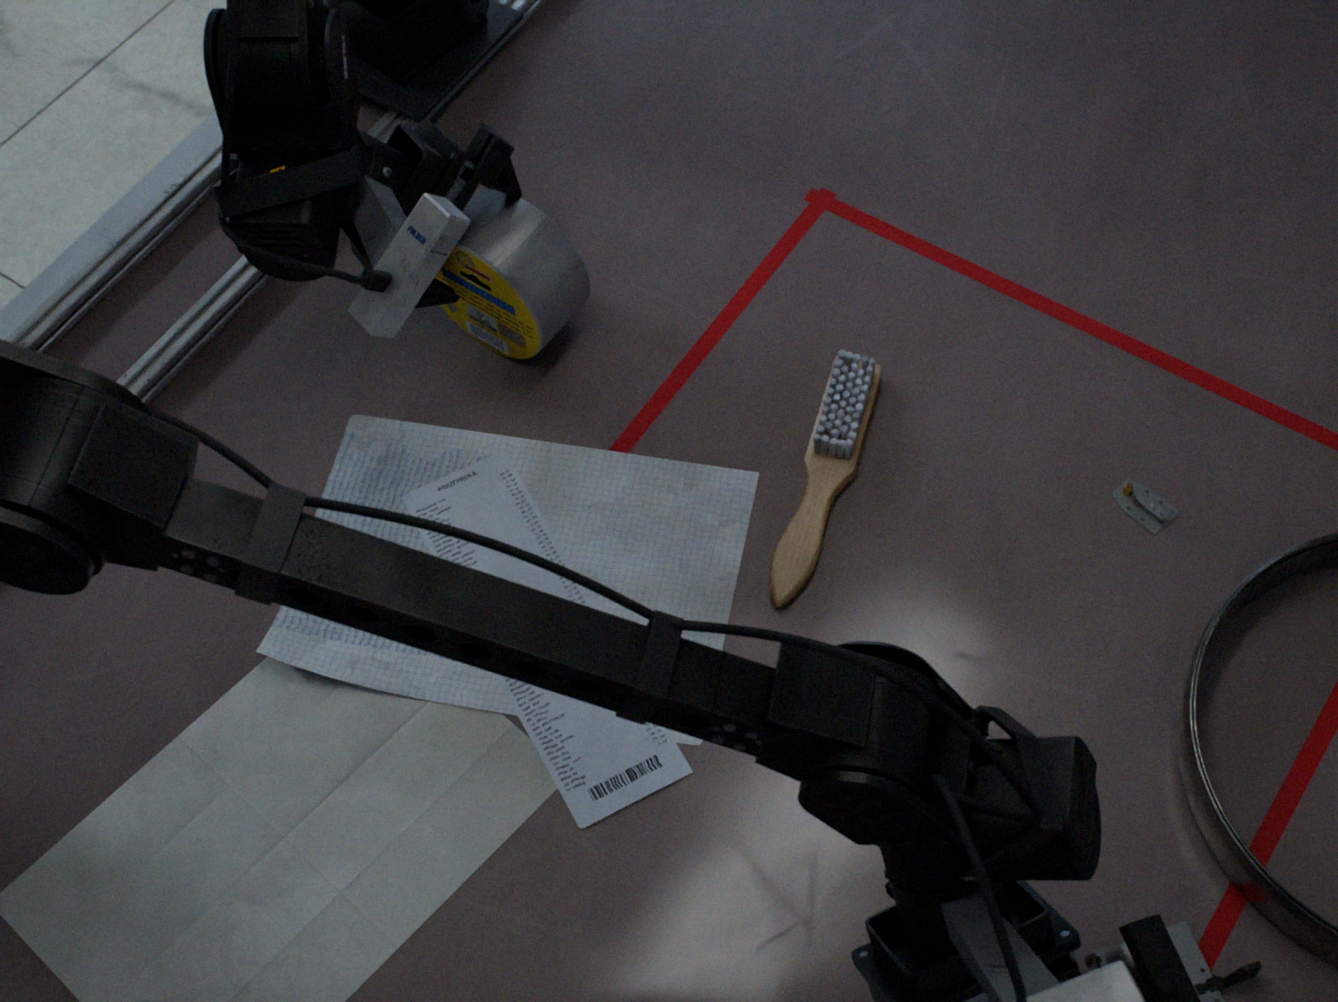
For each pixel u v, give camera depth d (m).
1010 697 1.138
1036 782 0.843
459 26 1.425
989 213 1.354
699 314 1.313
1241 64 1.428
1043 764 0.854
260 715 1.151
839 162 1.388
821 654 0.841
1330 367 1.267
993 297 1.311
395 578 0.802
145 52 2.582
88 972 1.064
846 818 0.857
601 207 1.372
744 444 1.250
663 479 1.236
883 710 0.838
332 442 1.264
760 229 1.354
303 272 1.135
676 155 1.398
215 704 1.156
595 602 1.186
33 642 1.186
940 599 1.178
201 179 1.376
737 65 1.448
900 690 0.846
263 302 1.334
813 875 1.080
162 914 1.082
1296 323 1.288
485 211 1.232
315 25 1.062
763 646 1.164
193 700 1.159
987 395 1.265
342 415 1.276
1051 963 0.942
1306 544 1.139
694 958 1.055
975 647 1.158
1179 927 1.047
